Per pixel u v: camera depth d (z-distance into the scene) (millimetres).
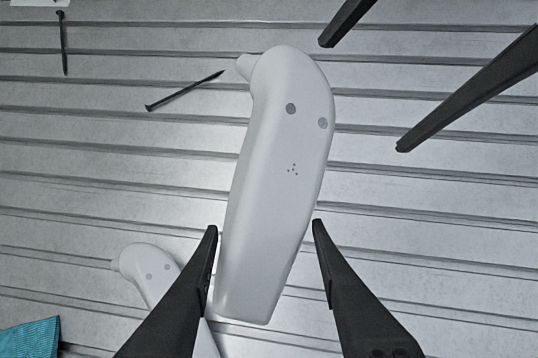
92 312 424
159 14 532
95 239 448
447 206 397
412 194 406
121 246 441
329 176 426
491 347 354
